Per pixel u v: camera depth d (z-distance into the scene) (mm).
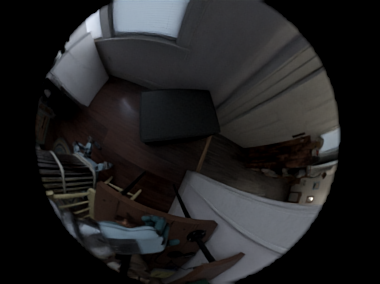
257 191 1206
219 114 876
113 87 925
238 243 120
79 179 291
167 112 618
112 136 830
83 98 612
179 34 351
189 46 438
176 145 1012
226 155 1155
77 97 497
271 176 1242
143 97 593
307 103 193
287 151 626
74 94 426
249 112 619
